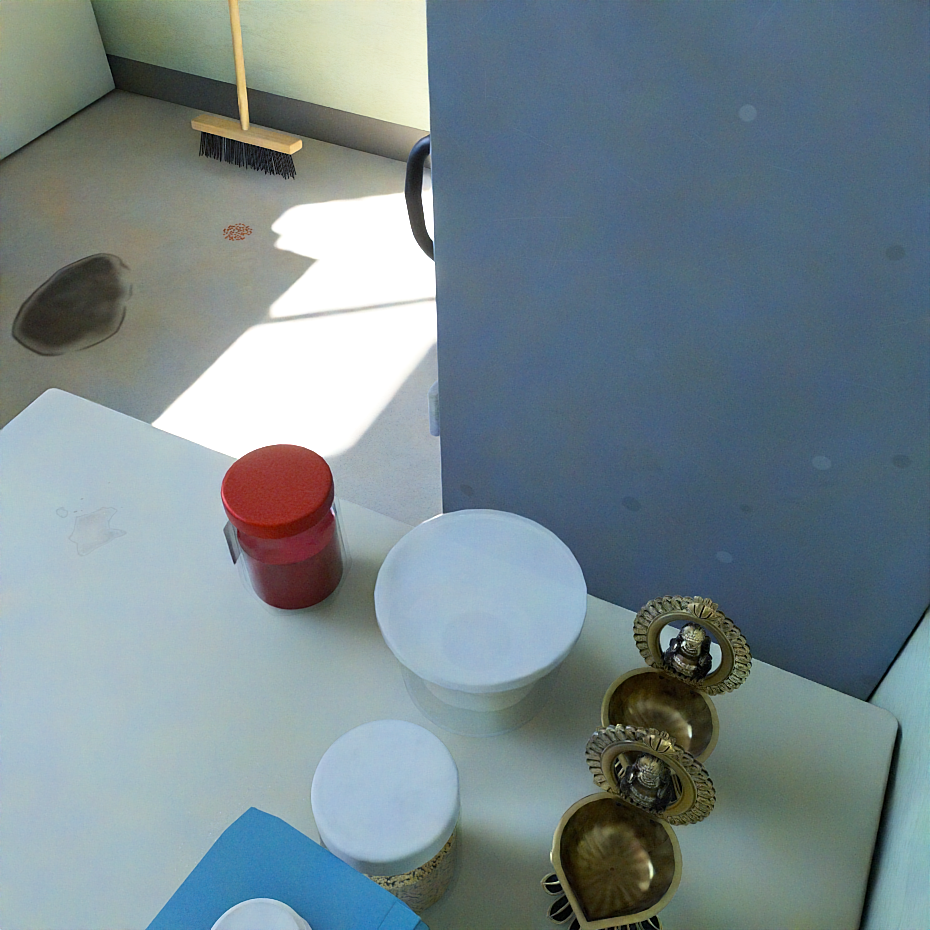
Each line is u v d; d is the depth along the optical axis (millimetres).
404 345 1894
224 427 1738
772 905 464
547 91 454
